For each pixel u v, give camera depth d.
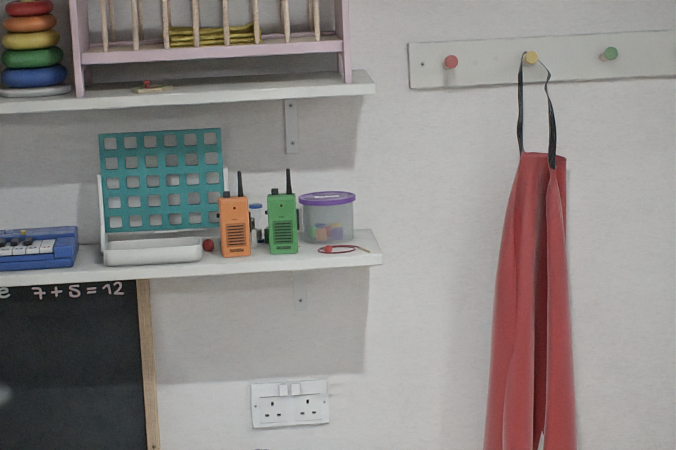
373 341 3.309
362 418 3.336
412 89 3.225
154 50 2.956
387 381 3.326
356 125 3.231
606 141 3.265
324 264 3.030
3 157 3.202
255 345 3.297
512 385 3.220
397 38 3.206
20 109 2.949
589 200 3.284
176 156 3.221
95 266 3.042
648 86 3.251
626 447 3.380
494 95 3.236
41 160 3.207
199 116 3.210
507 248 3.200
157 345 3.285
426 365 3.325
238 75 3.201
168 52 2.958
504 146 3.255
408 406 3.337
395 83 3.221
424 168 3.254
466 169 3.259
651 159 3.277
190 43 2.988
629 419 3.369
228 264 3.020
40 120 3.194
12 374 3.268
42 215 3.226
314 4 2.962
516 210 3.222
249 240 3.064
